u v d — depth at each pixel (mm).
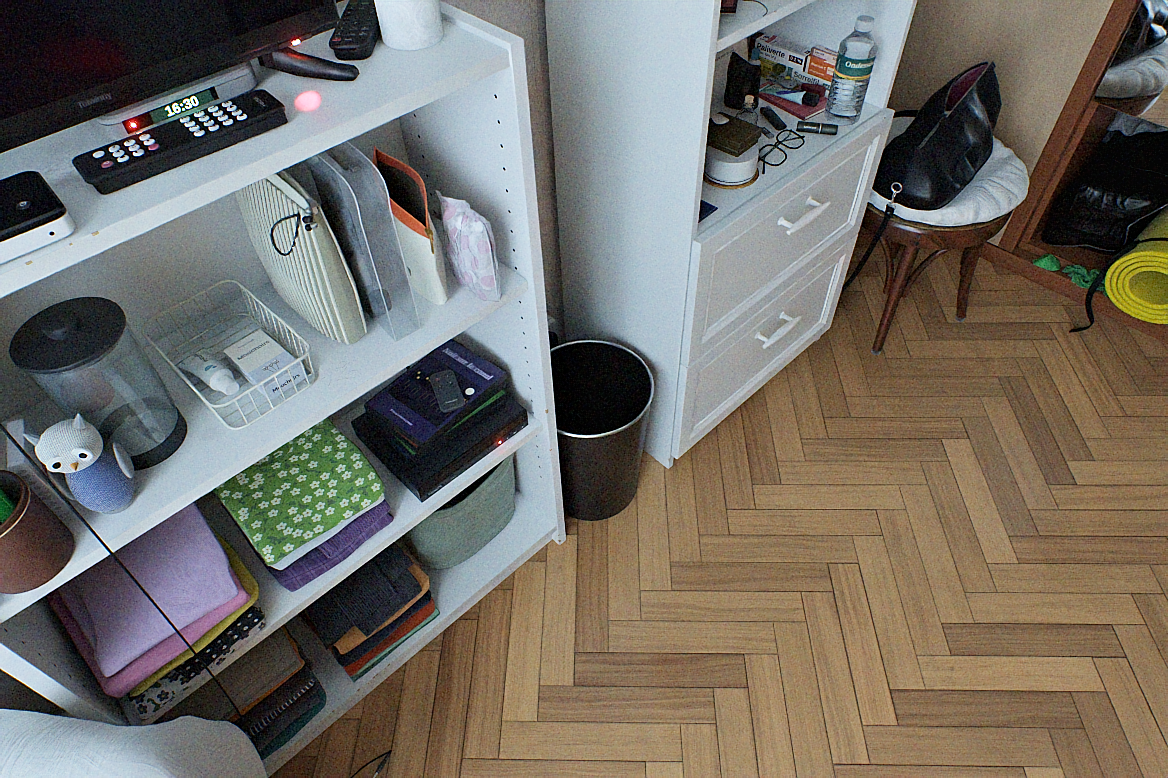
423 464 1207
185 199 665
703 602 1511
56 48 630
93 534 774
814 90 1509
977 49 1884
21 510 728
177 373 965
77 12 627
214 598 986
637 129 1197
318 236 856
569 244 1521
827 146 1417
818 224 1549
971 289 2092
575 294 1609
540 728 1362
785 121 1475
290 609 1098
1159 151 1889
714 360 1539
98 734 800
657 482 1703
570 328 1706
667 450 1682
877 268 2162
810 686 1396
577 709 1382
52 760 777
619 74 1160
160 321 1004
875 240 1724
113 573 1020
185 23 687
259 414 910
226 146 706
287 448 1173
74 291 907
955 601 1496
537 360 1193
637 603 1514
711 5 972
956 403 1827
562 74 1257
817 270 1659
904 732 1339
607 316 1563
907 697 1378
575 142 1329
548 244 1556
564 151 1367
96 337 762
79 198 661
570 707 1385
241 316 1040
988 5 1813
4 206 609
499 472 1429
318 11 765
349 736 1363
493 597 1532
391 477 1246
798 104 1501
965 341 1962
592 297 1566
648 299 1424
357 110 748
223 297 1014
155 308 990
